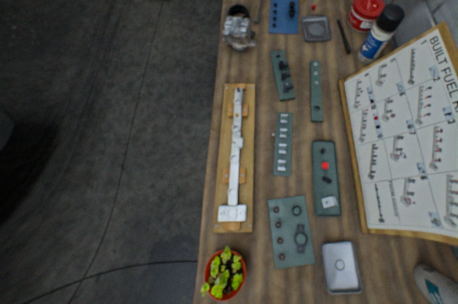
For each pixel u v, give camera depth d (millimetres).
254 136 708
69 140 1583
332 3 947
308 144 701
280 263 570
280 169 651
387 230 548
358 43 863
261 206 629
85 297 1264
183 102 1712
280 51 826
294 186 651
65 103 1699
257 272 564
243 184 641
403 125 570
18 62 1839
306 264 569
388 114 612
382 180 588
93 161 1524
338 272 564
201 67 1841
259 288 551
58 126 1625
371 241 594
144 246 1325
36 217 1408
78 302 1261
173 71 1823
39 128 1621
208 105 1703
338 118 737
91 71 1817
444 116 492
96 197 1433
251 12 923
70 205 1420
